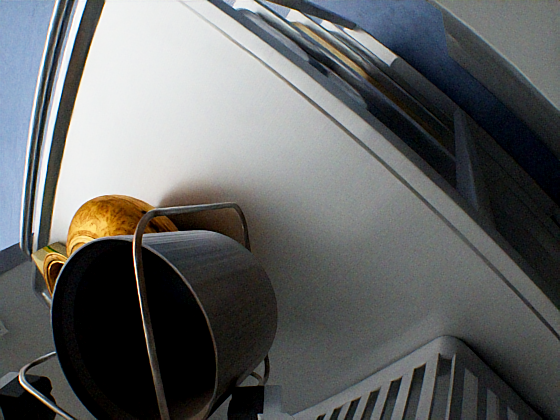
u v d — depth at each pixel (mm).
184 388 123
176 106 283
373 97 437
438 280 234
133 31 277
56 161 397
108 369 114
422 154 430
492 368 235
